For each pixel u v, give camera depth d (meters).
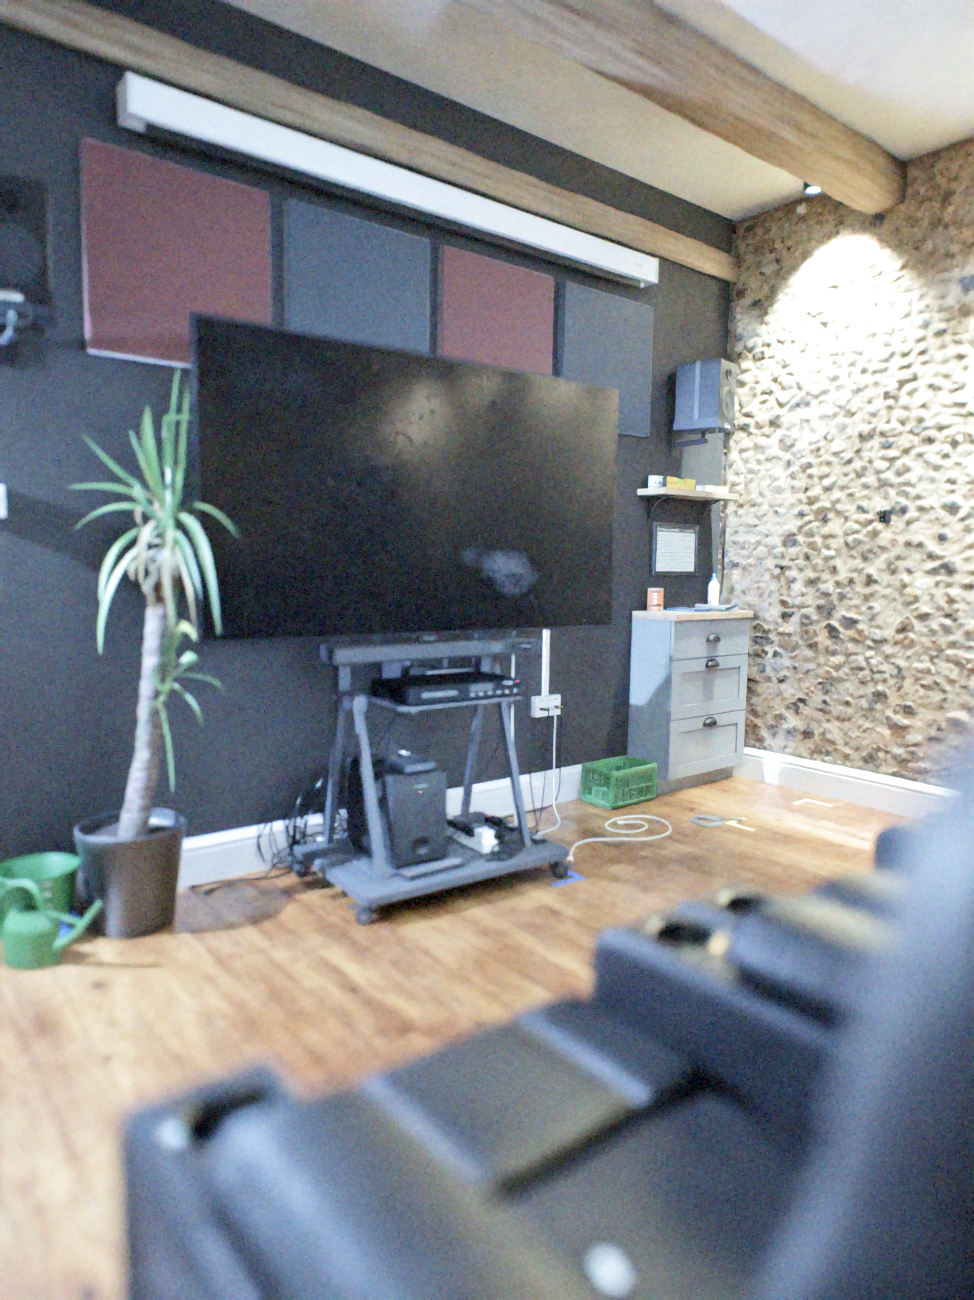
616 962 1.238
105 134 2.458
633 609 4.046
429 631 2.780
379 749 3.230
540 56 2.891
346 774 3.150
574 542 3.104
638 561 4.037
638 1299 0.752
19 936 2.203
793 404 4.057
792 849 3.243
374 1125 0.656
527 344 3.444
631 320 3.801
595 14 2.448
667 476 4.110
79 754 2.567
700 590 4.348
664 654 3.897
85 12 2.349
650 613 3.944
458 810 3.470
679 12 2.650
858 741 3.894
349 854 2.812
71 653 2.527
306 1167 0.611
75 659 2.536
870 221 3.720
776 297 4.087
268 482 2.421
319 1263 0.546
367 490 2.603
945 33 2.735
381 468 2.623
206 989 2.128
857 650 3.873
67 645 2.519
